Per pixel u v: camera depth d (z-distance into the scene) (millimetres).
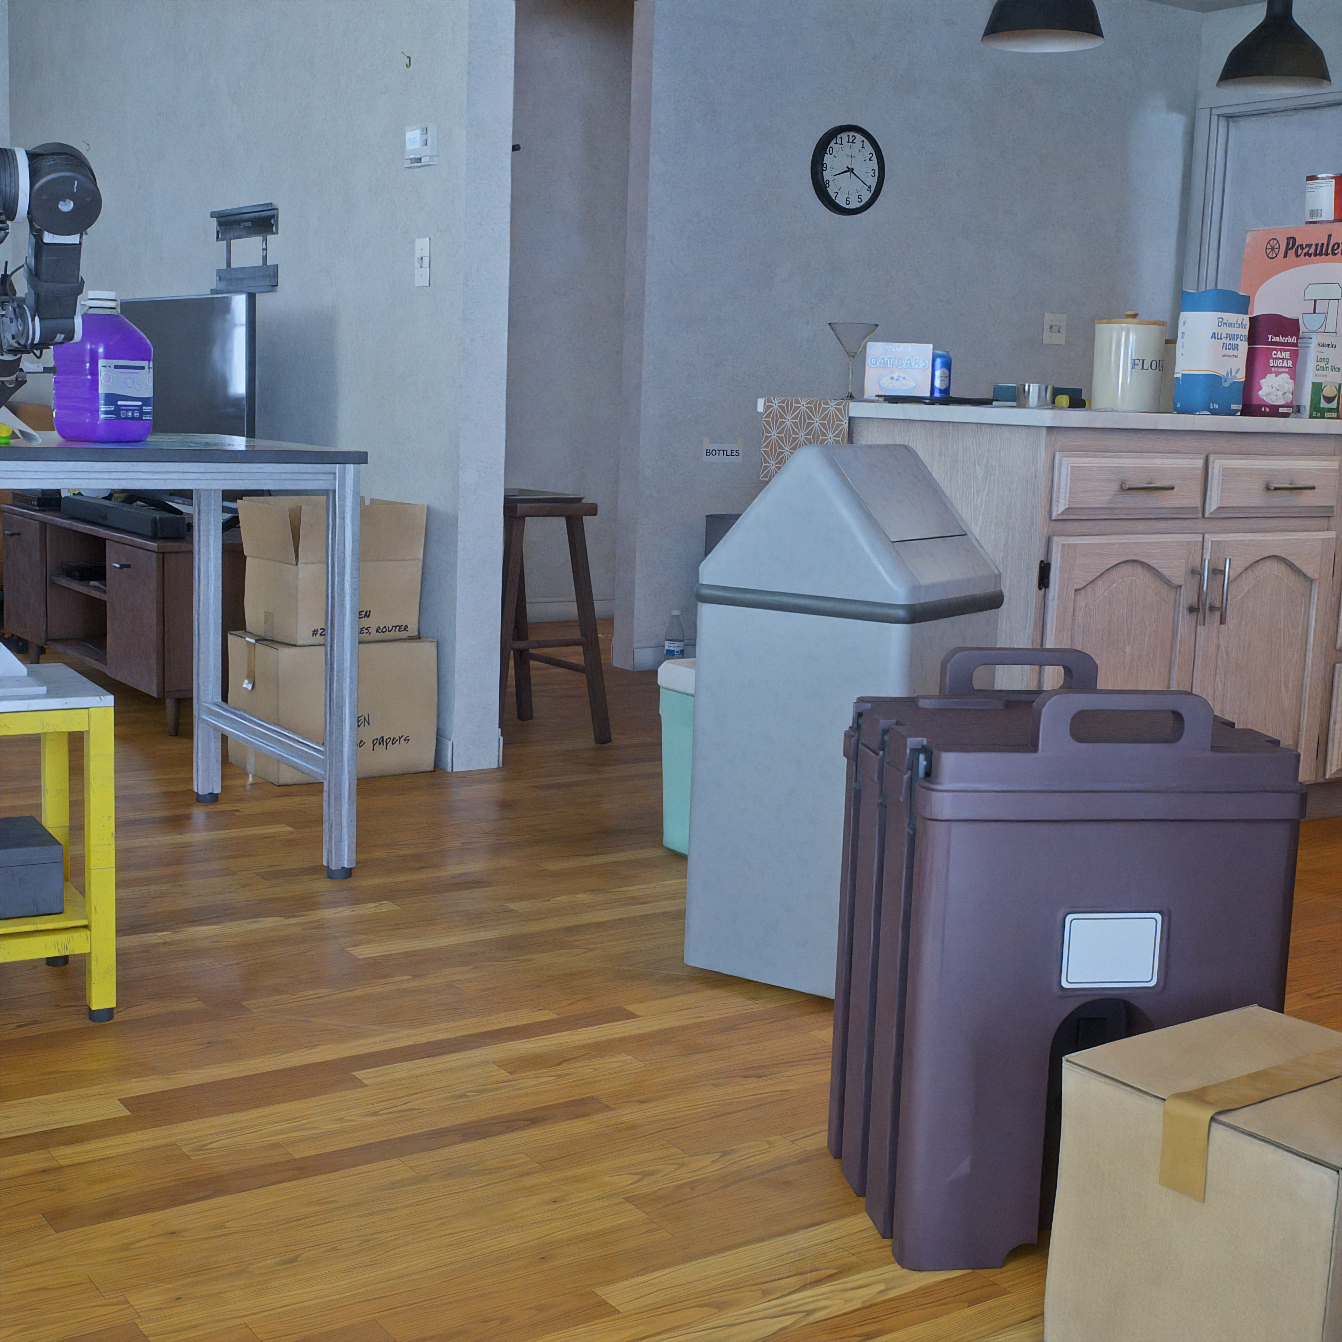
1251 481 3875
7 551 5735
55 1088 2430
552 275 7215
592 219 7280
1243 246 7607
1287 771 1990
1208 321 3822
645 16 5941
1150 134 7216
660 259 6040
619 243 7364
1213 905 1999
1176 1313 1670
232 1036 2644
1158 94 7210
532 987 2908
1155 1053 1783
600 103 7228
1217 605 3869
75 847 3654
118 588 4892
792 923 2884
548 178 7146
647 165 5976
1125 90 7108
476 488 4423
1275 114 7095
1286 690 4038
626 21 7241
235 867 3550
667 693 3727
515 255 7113
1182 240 7400
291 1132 2317
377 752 4389
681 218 6063
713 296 6177
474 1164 2242
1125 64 7088
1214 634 3877
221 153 5488
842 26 6318
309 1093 2445
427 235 4459
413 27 4462
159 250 5955
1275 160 7643
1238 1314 1618
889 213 6546
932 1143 1987
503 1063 2578
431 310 4463
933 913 1951
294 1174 2195
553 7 7056
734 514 6277
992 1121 1995
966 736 2018
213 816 3951
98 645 5438
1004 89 6765
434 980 2924
